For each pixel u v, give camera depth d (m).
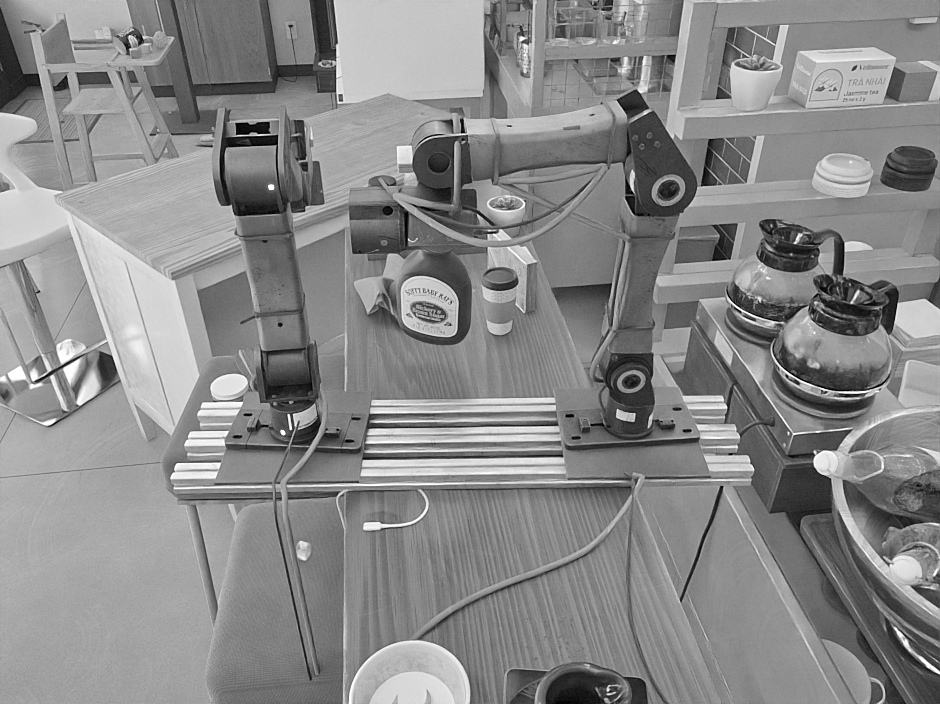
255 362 1.031
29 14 5.689
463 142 0.830
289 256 0.952
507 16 3.902
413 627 0.897
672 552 1.528
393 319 1.418
